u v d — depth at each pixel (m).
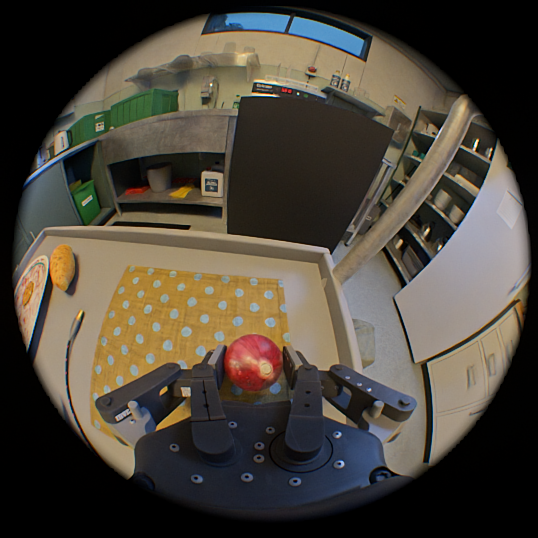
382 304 1.014
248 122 0.291
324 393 0.070
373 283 1.151
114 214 1.081
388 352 0.741
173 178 1.365
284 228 0.442
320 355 0.141
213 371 0.078
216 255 0.204
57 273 0.068
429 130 0.598
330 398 0.068
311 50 0.398
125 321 0.113
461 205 0.657
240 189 0.441
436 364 0.506
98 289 0.120
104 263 0.146
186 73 0.521
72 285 0.101
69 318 0.074
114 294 0.125
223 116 0.621
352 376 0.064
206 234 0.191
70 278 0.093
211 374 0.068
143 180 1.287
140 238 0.179
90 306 0.102
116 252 0.164
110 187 0.823
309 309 0.177
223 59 0.425
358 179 0.261
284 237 0.461
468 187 0.390
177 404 0.054
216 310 0.153
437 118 0.424
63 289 0.075
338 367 0.075
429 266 0.721
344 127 0.207
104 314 0.106
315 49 0.380
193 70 0.514
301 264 0.225
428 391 0.470
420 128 0.734
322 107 0.198
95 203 0.787
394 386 0.573
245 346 0.102
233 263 0.201
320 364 0.134
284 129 0.269
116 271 0.146
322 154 0.269
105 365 0.072
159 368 0.060
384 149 0.192
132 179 1.168
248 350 0.099
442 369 0.437
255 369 0.092
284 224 0.434
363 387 0.052
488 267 0.248
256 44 0.364
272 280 0.194
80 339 0.071
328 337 0.156
